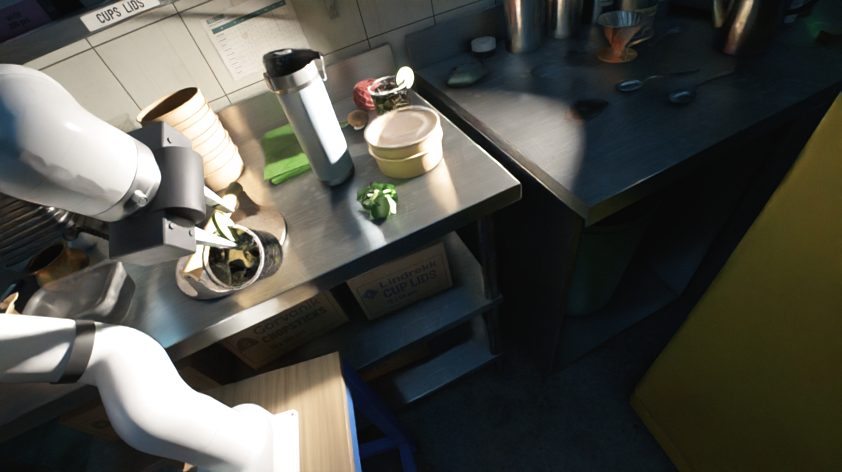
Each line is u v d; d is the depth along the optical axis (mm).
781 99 614
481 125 765
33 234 677
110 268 694
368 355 871
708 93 670
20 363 340
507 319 1233
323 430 568
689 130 607
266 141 883
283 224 646
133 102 801
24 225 662
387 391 1138
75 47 694
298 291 561
